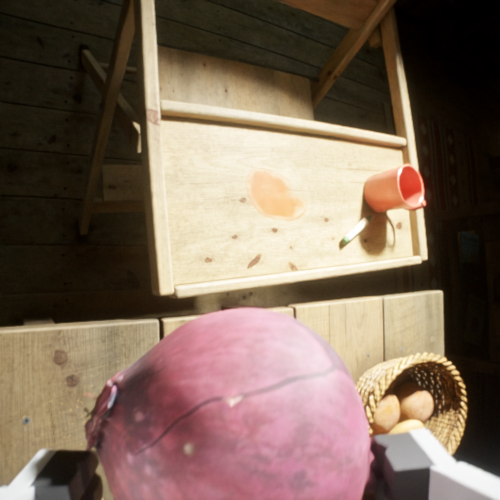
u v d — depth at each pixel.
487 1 1.884
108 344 0.413
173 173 0.472
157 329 0.443
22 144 1.036
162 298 1.233
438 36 2.136
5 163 1.010
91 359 0.402
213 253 0.495
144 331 0.435
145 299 1.204
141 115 0.449
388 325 0.657
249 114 0.518
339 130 0.609
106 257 1.148
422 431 0.092
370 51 1.874
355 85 1.789
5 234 1.003
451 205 2.166
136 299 1.189
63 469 0.085
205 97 0.700
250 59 1.470
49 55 1.081
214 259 0.495
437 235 2.064
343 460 0.075
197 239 0.484
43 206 1.060
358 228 0.621
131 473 0.075
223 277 0.500
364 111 1.808
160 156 0.443
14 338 0.363
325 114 1.665
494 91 2.639
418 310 0.706
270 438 0.071
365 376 0.588
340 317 0.596
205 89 0.701
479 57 2.253
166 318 0.455
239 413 0.073
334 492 0.072
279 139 0.562
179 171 0.476
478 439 2.243
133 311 1.181
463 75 2.395
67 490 0.079
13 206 1.017
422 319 0.712
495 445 2.351
